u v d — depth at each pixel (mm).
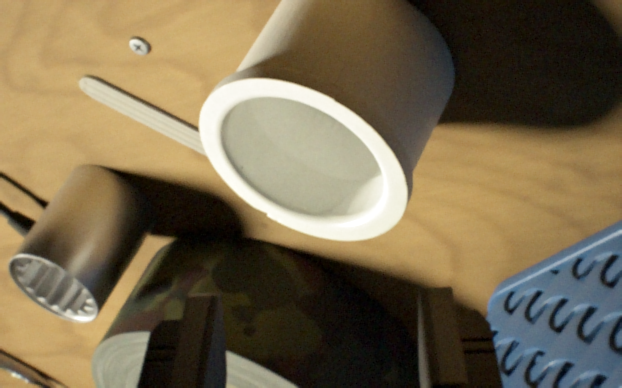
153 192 481
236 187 368
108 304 570
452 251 430
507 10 337
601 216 384
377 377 463
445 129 384
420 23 349
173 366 227
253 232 473
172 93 428
